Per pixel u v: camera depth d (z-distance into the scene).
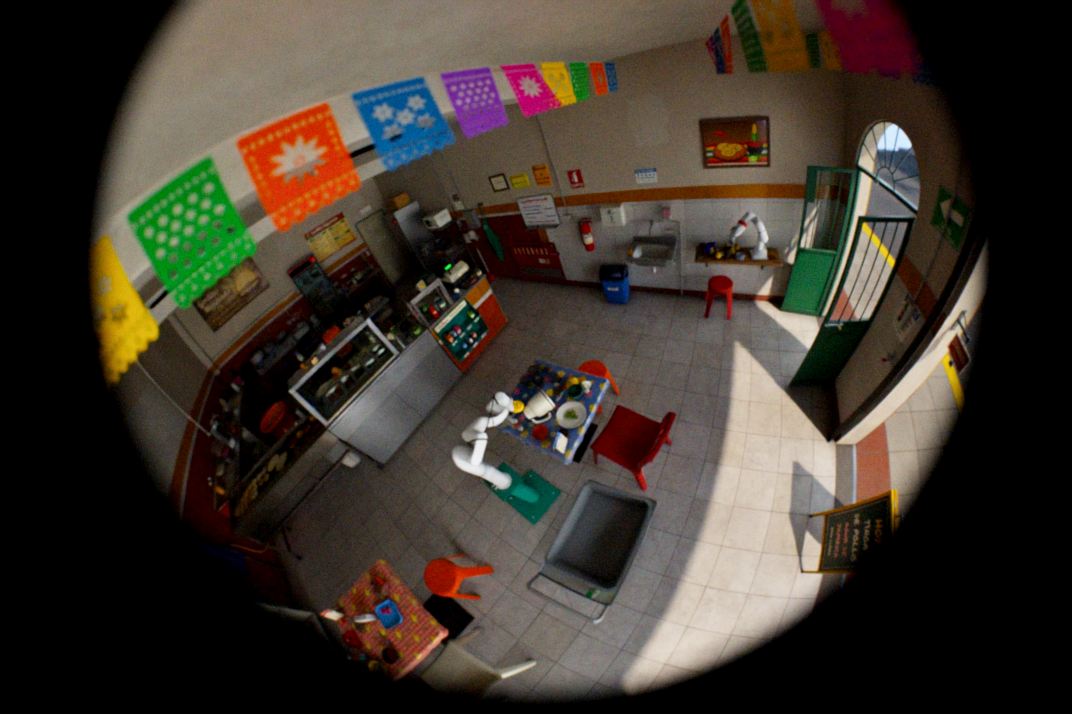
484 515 1.639
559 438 1.441
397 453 2.359
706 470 1.451
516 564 1.212
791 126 1.534
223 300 3.085
